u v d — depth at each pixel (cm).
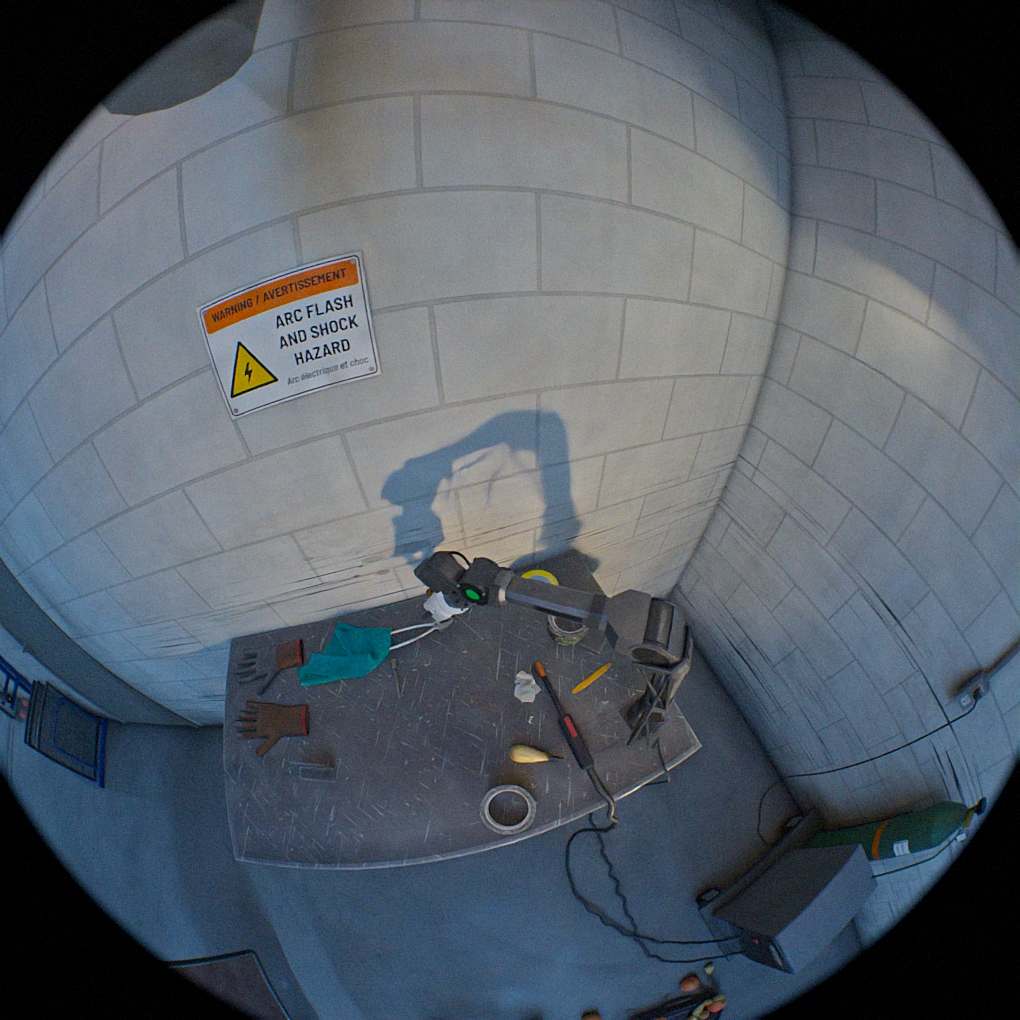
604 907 59.2
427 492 71.5
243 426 46.7
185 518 50.2
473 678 73.7
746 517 111.3
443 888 70.0
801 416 77.1
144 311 24.8
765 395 89.0
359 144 25.3
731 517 119.4
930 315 21.4
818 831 47.2
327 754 55.8
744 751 104.2
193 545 54.5
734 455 108.3
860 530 62.1
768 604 104.5
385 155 28.1
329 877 64.7
